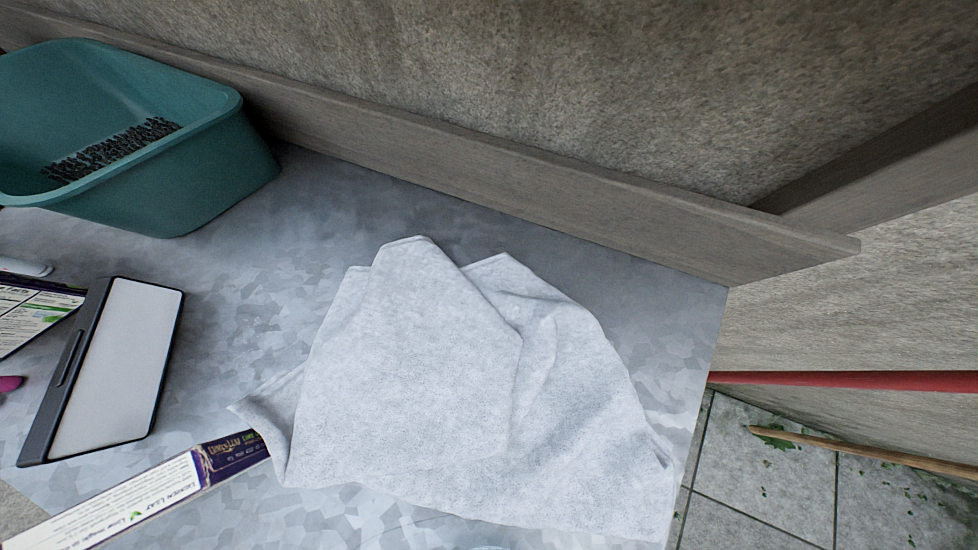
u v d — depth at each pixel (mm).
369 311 224
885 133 160
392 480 183
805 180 196
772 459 899
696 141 226
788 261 213
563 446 190
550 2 182
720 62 176
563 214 271
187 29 343
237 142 268
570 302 234
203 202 279
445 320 236
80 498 190
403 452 183
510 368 206
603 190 221
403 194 325
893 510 843
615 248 290
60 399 168
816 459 902
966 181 139
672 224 225
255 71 270
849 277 292
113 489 138
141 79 305
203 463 145
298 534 183
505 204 295
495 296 247
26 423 210
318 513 188
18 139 302
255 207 312
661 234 242
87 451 172
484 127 300
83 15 403
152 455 202
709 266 256
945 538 815
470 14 206
